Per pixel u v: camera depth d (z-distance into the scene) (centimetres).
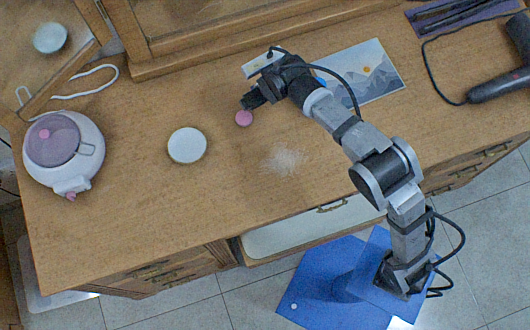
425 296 102.4
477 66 113.2
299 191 104.1
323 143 107.4
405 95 110.9
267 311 169.1
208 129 108.5
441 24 113.6
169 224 102.0
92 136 101.0
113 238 101.1
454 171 135.2
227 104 110.4
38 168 96.9
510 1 118.6
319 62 113.3
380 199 72.1
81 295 168.5
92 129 102.0
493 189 182.1
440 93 110.4
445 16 117.2
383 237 106.3
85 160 99.2
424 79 112.1
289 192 104.0
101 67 113.1
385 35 115.8
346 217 134.3
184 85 111.9
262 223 102.2
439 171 129.5
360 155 71.8
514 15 117.7
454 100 110.5
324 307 168.2
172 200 103.6
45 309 167.0
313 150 106.9
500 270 172.7
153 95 111.2
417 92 111.1
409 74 112.6
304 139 107.7
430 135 107.8
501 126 108.5
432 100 110.5
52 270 99.1
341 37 115.7
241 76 112.6
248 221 102.1
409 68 113.0
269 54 92.8
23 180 105.1
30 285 169.6
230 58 114.0
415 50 114.5
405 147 72.0
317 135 108.0
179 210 102.9
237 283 172.1
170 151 105.5
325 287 170.3
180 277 147.6
